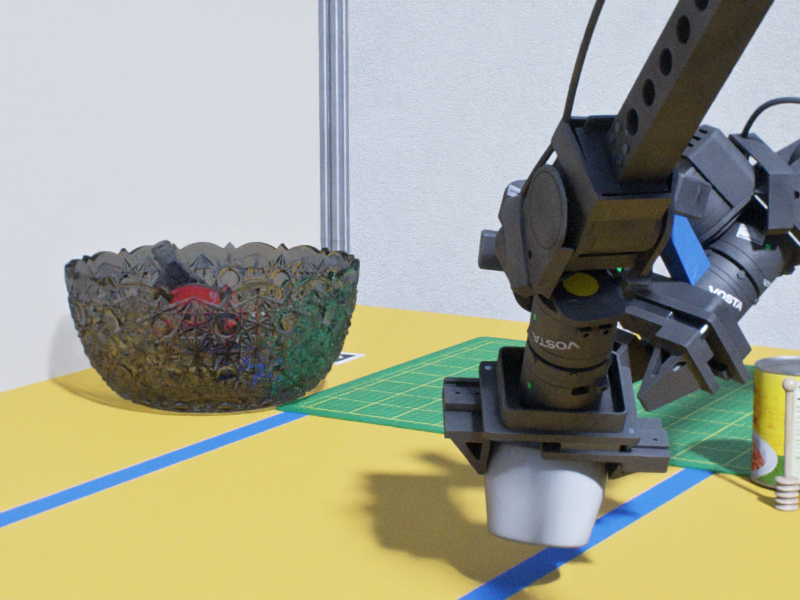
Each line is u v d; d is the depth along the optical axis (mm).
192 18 2162
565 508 1239
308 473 1605
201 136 2197
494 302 2469
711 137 1297
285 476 1596
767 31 2215
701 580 1313
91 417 1817
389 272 2549
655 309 1298
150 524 1453
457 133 2459
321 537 1418
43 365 1987
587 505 1248
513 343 2178
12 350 1943
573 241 1103
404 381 1968
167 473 1606
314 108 2405
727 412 1821
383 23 2494
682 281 1310
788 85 2212
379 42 2501
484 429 1207
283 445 1704
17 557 1369
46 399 1897
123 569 1340
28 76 1927
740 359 1287
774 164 1295
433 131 2478
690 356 1258
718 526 1445
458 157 2464
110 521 1462
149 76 2102
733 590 1291
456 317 2367
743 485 1564
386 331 2271
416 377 1988
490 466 1263
